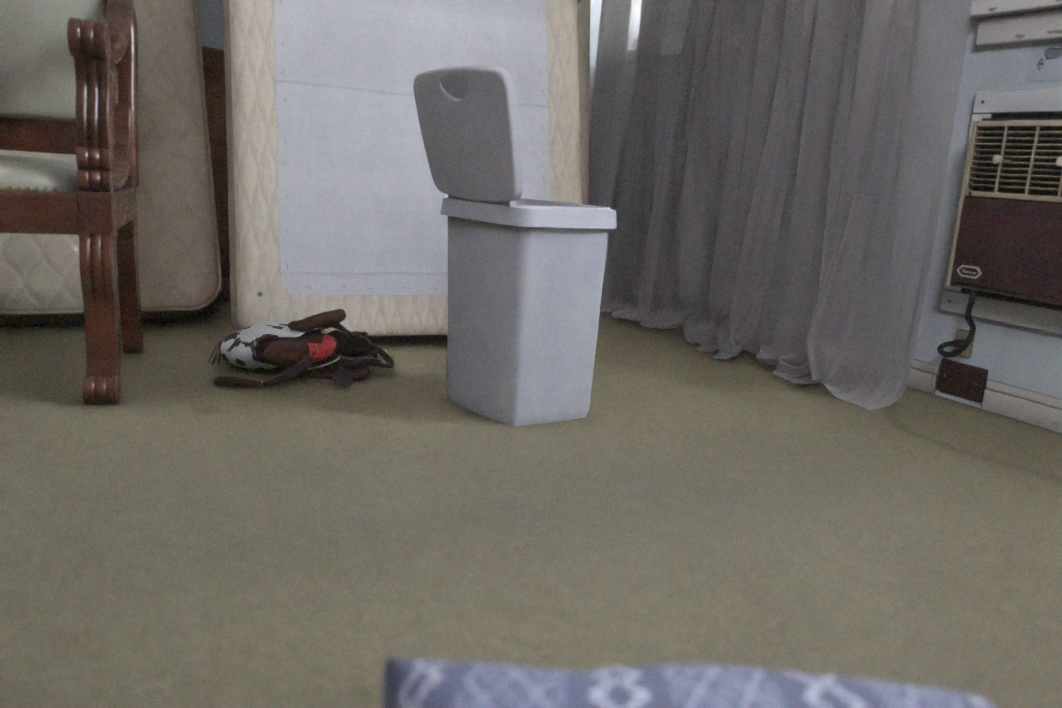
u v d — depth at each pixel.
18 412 1.545
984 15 1.967
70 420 1.521
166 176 2.275
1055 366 1.887
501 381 1.657
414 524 1.191
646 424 1.732
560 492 1.343
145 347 2.077
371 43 2.201
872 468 1.559
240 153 2.075
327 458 1.421
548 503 1.297
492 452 1.504
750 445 1.643
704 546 1.185
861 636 0.979
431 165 1.694
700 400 1.943
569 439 1.604
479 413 1.724
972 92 2.039
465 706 0.593
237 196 2.078
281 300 2.106
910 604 1.062
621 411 1.812
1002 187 1.900
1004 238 1.882
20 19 1.799
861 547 1.218
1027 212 1.835
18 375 1.773
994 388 2.005
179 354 2.033
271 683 0.820
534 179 2.362
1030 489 1.507
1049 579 1.159
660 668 0.658
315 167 2.145
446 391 1.873
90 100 1.517
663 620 0.983
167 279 2.239
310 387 1.831
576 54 2.422
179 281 2.253
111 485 1.254
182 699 0.788
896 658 0.939
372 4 2.201
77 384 1.738
